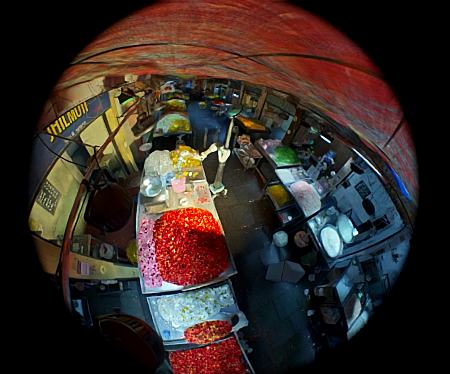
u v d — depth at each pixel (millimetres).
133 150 2980
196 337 563
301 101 2601
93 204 317
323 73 87
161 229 1251
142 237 1217
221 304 985
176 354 430
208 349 556
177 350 493
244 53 160
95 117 786
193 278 1021
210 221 1508
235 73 424
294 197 2419
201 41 97
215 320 798
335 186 2339
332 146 3605
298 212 2722
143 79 1615
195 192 2036
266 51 112
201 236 1208
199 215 1493
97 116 820
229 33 70
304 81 155
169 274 1011
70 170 1349
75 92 230
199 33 70
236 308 1068
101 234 289
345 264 1804
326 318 1074
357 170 1190
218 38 85
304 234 2477
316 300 1505
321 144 4105
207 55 201
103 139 1424
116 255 1372
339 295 1066
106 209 327
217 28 60
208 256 1146
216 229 1556
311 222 2117
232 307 1073
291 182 2745
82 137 1126
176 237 1100
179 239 1107
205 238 1240
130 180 2244
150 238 1244
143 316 1090
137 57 150
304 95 389
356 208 2860
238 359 501
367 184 2359
